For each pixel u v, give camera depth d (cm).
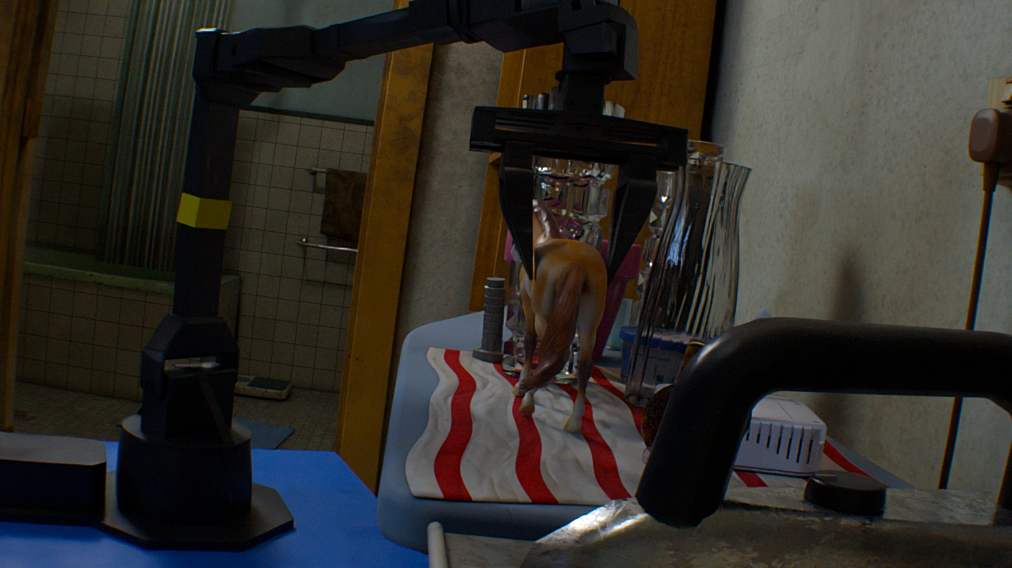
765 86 124.9
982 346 34.5
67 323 363.9
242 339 443.9
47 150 428.4
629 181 61.9
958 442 68.2
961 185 73.0
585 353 61.1
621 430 63.9
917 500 36.6
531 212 61.8
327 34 73.4
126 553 70.3
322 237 444.8
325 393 444.2
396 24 70.4
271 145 439.7
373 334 199.8
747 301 121.9
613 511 34.2
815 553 32.3
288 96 439.9
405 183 198.6
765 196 120.2
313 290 445.9
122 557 69.3
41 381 364.0
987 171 61.4
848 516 33.5
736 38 140.3
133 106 363.5
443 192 201.3
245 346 444.2
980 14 71.9
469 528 43.2
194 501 77.3
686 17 145.2
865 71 93.9
